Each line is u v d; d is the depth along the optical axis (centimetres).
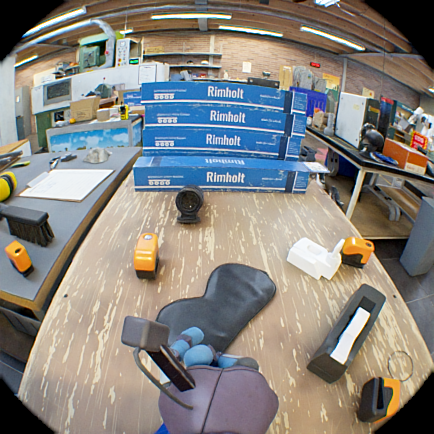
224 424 9.9
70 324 28.5
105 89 238.6
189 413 10.7
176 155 73.3
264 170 65.0
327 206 64.8
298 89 227.9
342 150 146.8
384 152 146.5
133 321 11.6
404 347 25.2
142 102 63.5
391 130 532.2
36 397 16.7
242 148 72.5
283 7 265.4
